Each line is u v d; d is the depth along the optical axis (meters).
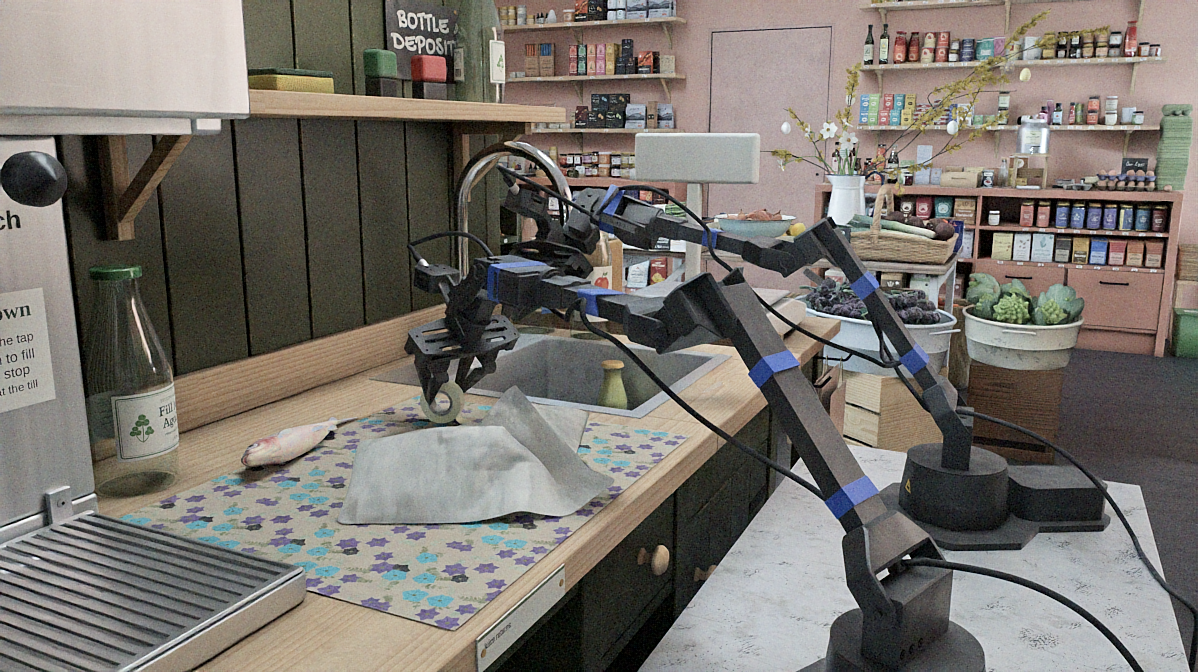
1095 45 5.786
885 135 6.427
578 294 0.951
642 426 1.194
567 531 0.874
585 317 0.932
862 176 4.433
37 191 0.502
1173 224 5.265
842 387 2.049
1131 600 1.001
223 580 0.771
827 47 6.490
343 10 1.383
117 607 0.726
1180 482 3.448
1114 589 1.025
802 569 1.070
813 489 0.829
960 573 1.062
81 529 0.813
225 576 0.722
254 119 1.248
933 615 0.757
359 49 1.422
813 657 0.890
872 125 6.269
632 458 1.072
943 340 3.359
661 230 1.280
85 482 0.851
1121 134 5.812
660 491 1.026
